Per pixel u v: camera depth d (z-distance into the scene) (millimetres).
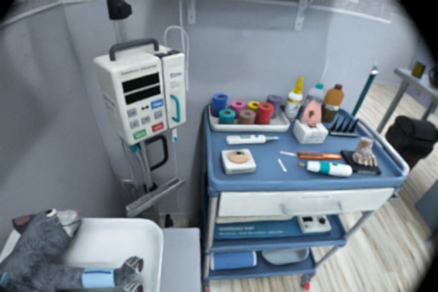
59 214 398
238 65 781
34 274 297
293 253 1129
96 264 408
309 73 809
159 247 422
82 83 782
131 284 362
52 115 607
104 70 388
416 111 2921
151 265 414
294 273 1036
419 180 1803
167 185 832
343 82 835
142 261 362
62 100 656
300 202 604
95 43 701
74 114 734
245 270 1059
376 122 2552
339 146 713
